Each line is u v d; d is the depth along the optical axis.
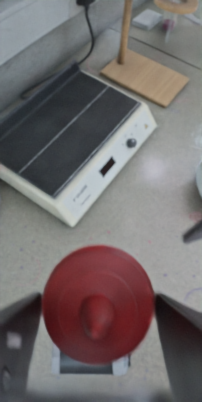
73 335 0.114
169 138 0.681
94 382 0.444
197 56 0.830
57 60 0.768
